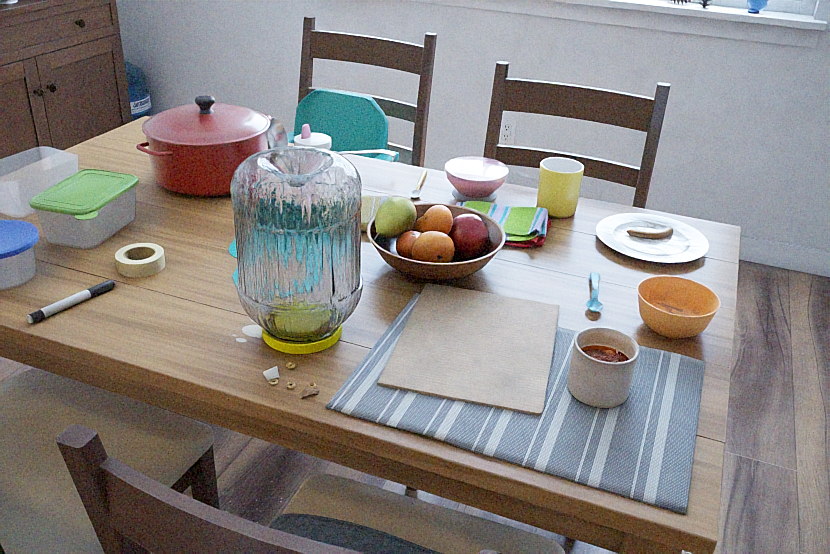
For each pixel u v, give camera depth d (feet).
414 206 4.386
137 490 2.169
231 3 11.095
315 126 7.042
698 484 2.954
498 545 3.809
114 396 4.699
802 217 9.523
